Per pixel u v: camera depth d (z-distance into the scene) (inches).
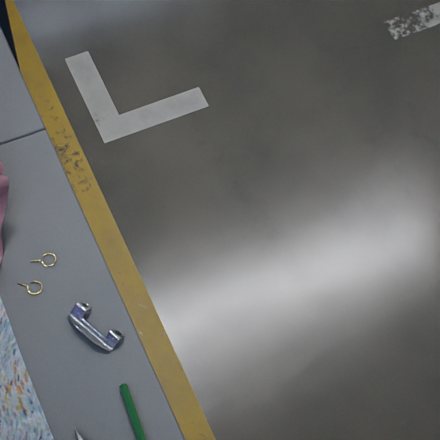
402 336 82.19
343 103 91.73
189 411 79.21
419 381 80.58
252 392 79.98
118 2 96.23
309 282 84.11
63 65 93.04
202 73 92.90
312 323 82.55
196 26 95.16
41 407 39.83
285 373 80.69
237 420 78.99
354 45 94.51
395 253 85.37
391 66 93.55
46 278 42.20
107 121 90.49
